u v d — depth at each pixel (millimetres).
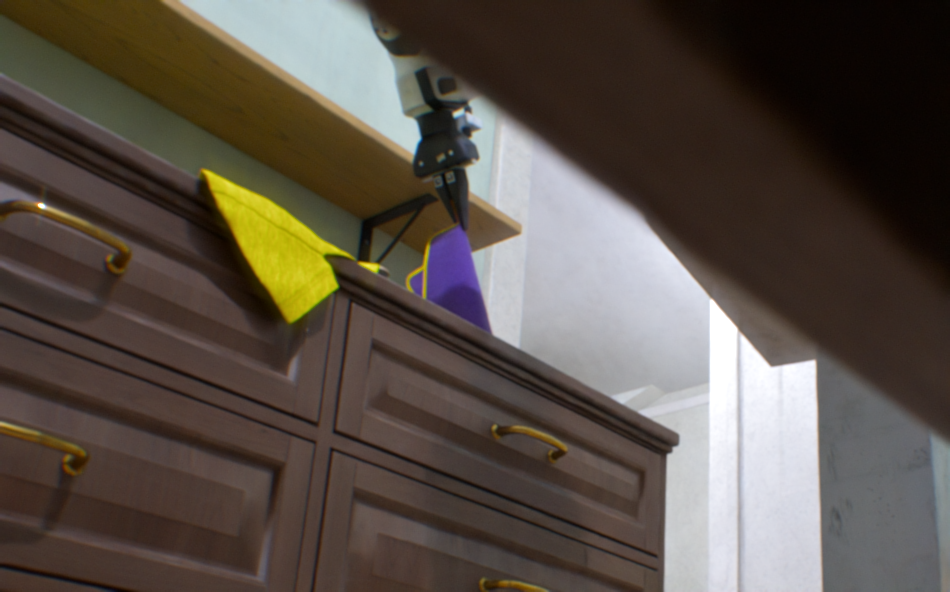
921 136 138
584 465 1798
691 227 130
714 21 104
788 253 135
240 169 2017
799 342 1321
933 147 141
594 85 109
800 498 2981
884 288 142
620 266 5243
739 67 107
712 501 3212
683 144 116
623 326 5778
